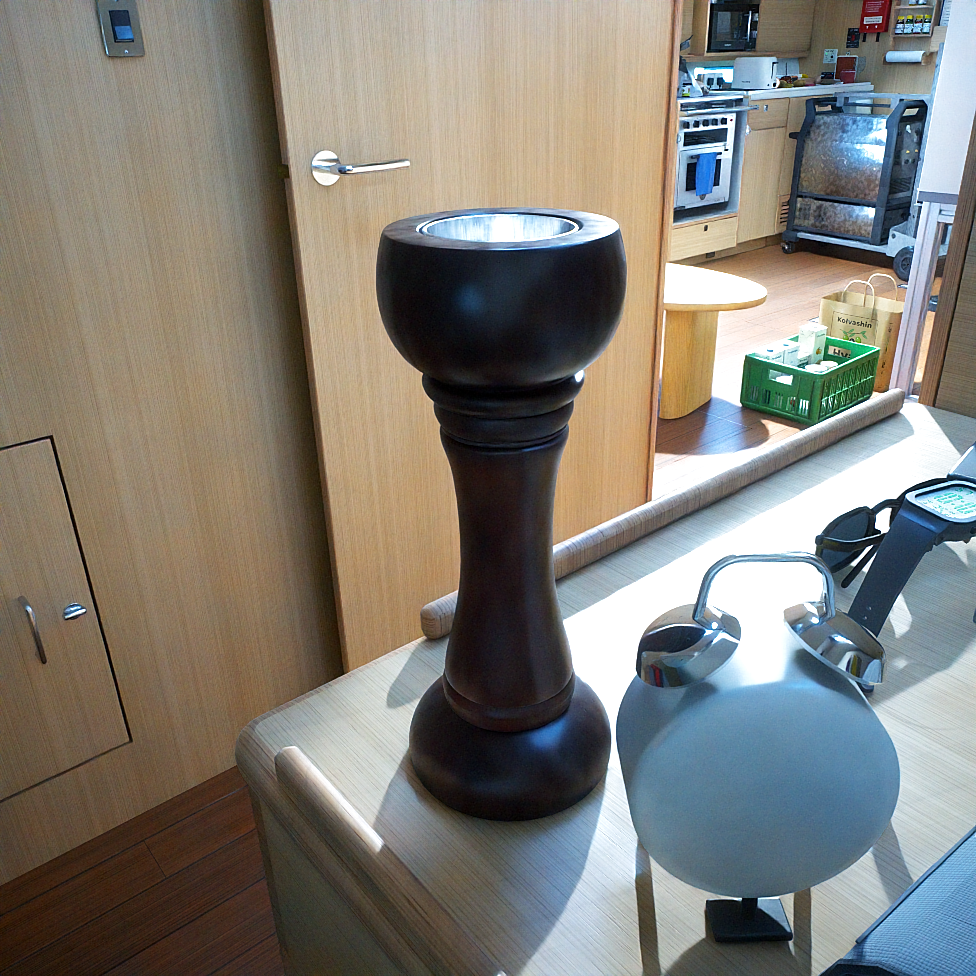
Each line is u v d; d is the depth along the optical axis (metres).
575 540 0.586
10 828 1.378
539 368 0.315
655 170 1.674
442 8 1.282
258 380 1.401
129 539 1.349
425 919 0.334
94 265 1.190
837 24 5.816
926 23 5.359
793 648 0.329
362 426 1.431
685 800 0.317
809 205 5.242
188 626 1.465
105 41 1.107
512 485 0.355
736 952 0.342
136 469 1.320
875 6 5.557
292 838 0.422
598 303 0.311
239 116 1.249
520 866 0.380
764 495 0.686
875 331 3.202
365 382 1.407
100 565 1.333
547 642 0.394
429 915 0.334
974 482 0.663
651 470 2.005
